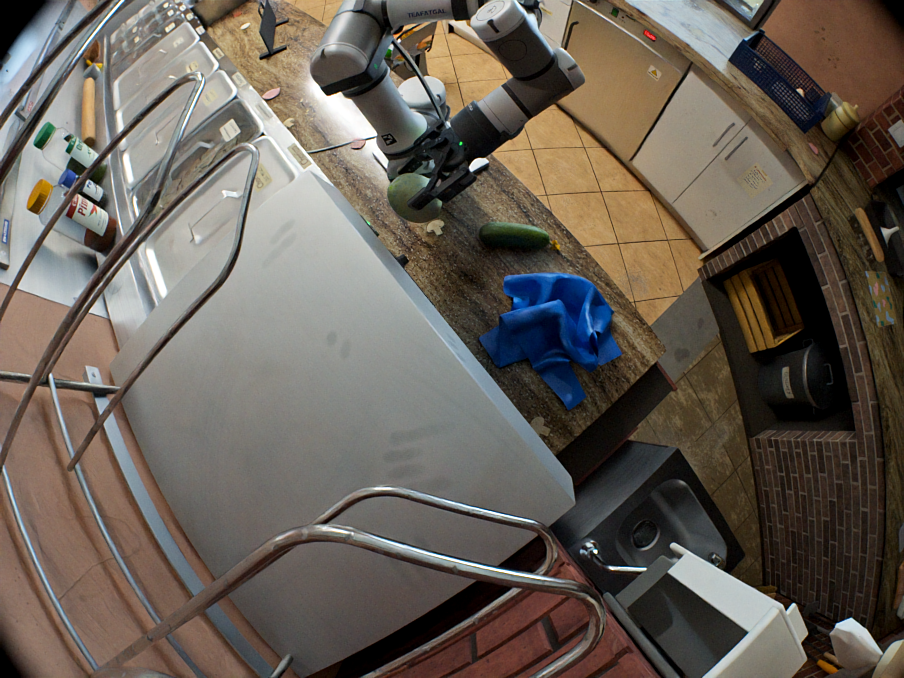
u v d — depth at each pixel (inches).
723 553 20.94
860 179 31.14
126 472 12.69
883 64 17.43
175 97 22.13
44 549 6.16
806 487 44.26
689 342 62.97
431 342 15.75
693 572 11.16
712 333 63.26
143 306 17.76
